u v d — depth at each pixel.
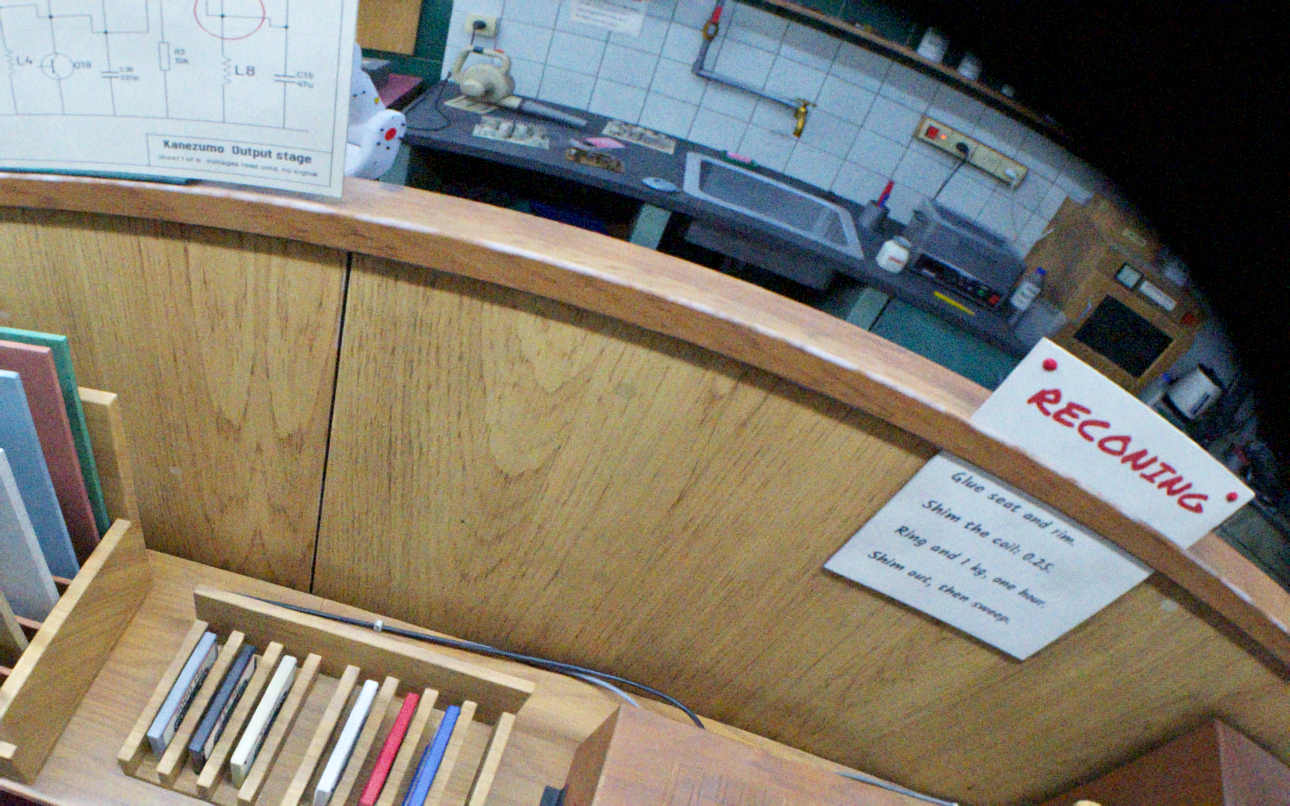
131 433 0.613
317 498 0.621
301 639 0.660
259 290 0.443
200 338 0.496
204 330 0.488
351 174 1.142
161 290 0.463
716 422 0.423
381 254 0.388
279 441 0.572
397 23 1.786
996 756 0.592
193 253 0.428
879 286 1.628
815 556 0.487
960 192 1.606
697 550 0.529
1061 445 0.315
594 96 1.864
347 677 0.668
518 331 0.416
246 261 0.424
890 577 0.469
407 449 0.539
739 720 0.704
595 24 1.600
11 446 0.499
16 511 0.502
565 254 0.360
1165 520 0.311
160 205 0.391
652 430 0.448
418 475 0.560
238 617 0.660
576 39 1.678
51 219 0.423
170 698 0.623
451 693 0.662
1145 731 0.469
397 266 0.399
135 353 0.525
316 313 0.449
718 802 0.569
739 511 0.480
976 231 1.528
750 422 0.412
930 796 0.693
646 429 0.449
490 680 0.623
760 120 1.718
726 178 1.865
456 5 1.676
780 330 0.347
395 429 0.524
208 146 0.347
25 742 0.618
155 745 0.626
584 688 0.724
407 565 0.666
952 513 0.398
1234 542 1.655
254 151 0.344
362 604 0.743
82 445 0.544
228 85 0.306
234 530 0.698
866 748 0.665
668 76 1.697
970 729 0.576
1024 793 0.621
